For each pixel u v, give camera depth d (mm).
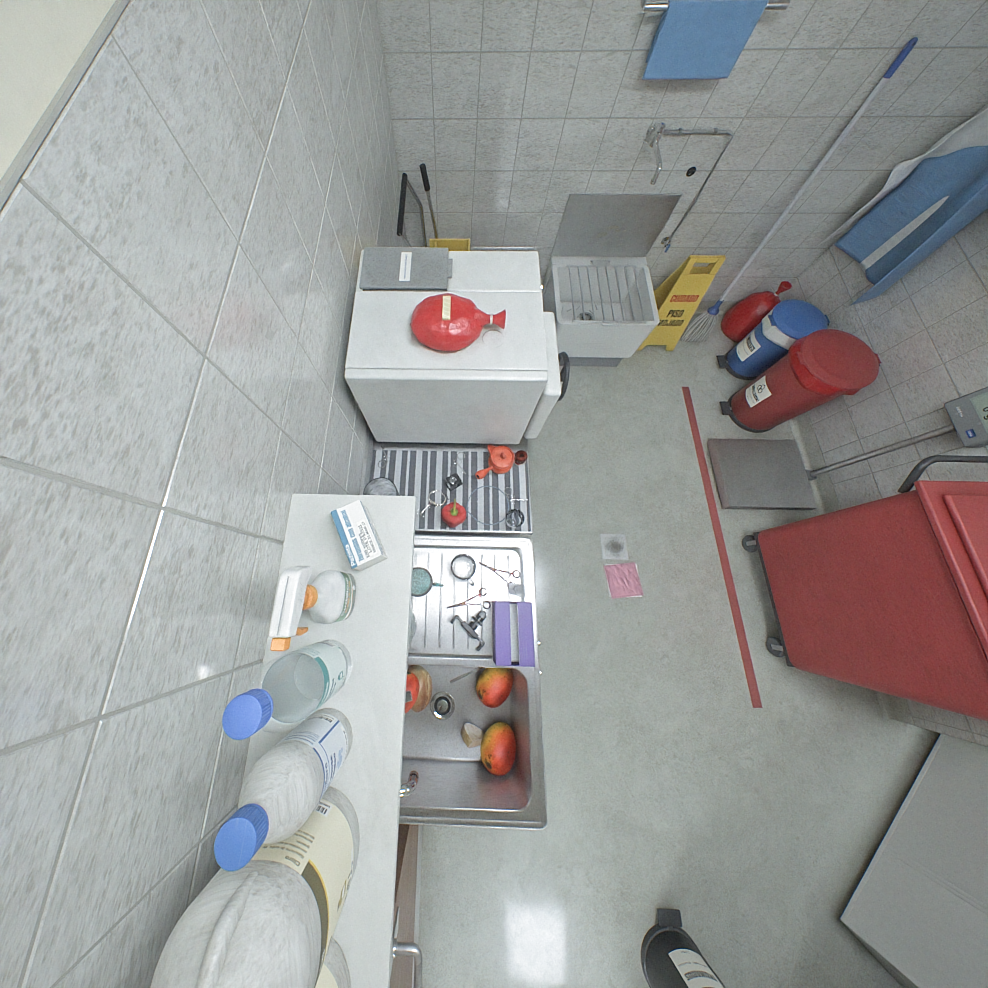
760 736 1722
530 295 944
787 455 2104
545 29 1293
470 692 1237
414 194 1750
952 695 1117
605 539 2041
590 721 1754
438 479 1224
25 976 259
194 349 413
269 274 573
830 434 2032
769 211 1876
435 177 1765
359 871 492
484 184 1788
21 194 247
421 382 885
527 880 1565
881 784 1654
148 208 348
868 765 1678
